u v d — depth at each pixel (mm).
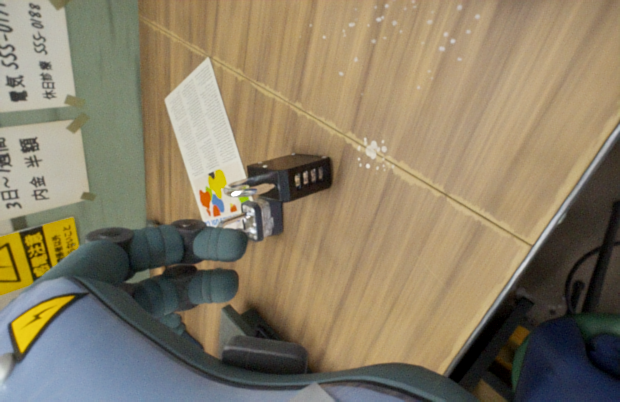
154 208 695
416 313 317
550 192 220
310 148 356
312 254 397
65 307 68
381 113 290
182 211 607
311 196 373
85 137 581
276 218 410
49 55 490
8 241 577
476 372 853
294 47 336
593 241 944
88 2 491
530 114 217
